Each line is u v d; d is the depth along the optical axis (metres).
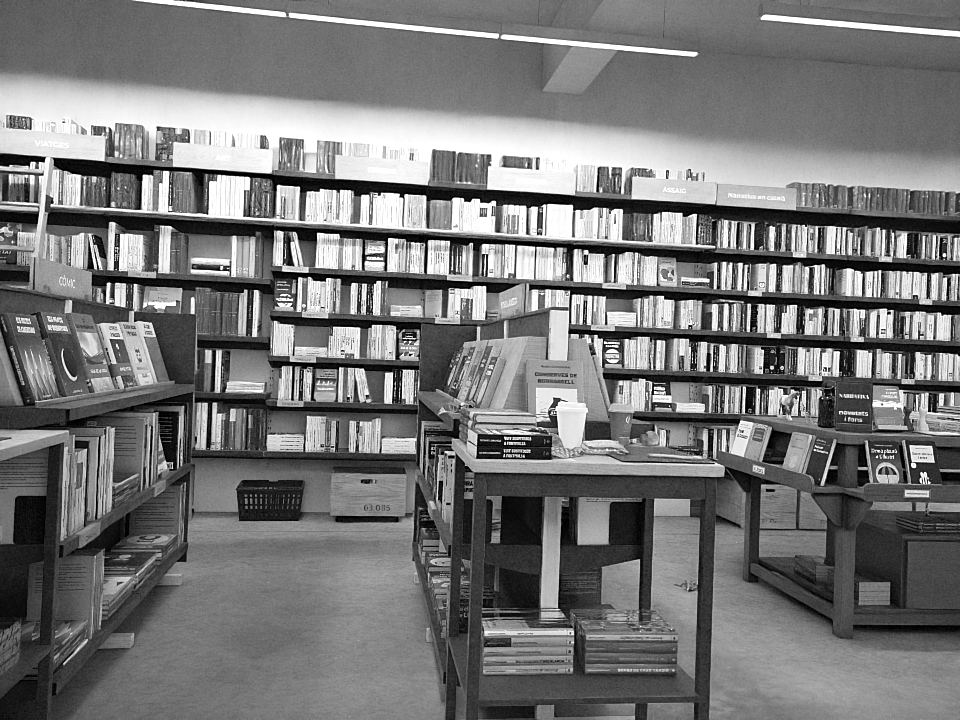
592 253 5.826
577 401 2.330
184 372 3.815
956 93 6.236
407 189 5.632
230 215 5.228
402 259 5.388
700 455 5.703
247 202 5.243
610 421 2.355
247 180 5.241
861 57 5.988
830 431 3.480
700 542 2.016
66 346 2.615
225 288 5.462
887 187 6.165
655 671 2.110
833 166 6.101
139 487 3.025
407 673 2.843
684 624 3.496
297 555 4.396
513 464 1.906
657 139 5.904
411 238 5.639
